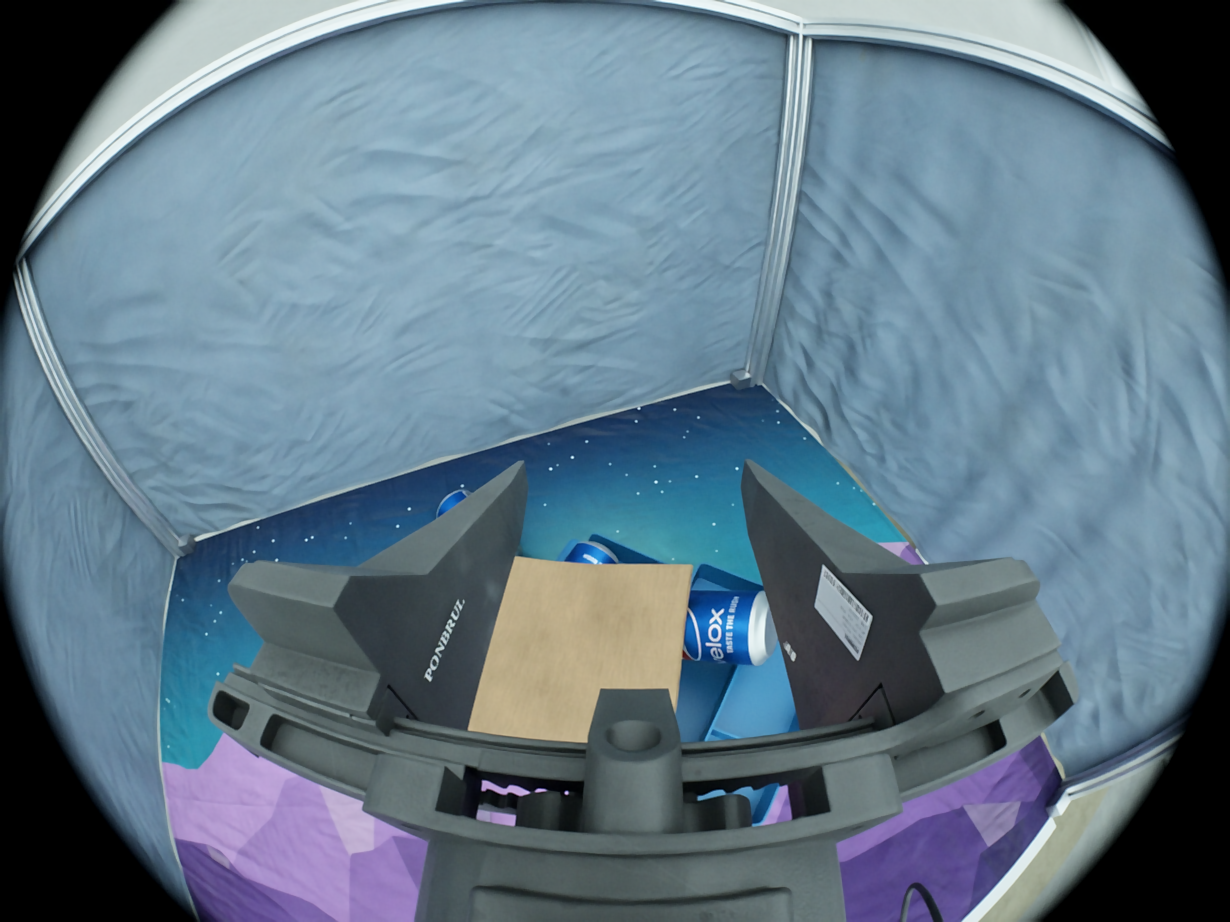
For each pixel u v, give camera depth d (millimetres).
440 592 78
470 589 91
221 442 468
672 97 428
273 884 188
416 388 584
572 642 392
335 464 597
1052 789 225
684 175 513
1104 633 230
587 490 636
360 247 418
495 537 104
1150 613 164
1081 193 178
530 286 548
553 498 626
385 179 380
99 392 296
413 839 291
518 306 562
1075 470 278
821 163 490
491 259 504
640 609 363
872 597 61
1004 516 386
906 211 401
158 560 444
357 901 214
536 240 507
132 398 340
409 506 612
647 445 702
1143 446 187
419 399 598
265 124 260
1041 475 325
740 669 371
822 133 462
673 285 633
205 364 390
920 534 536
